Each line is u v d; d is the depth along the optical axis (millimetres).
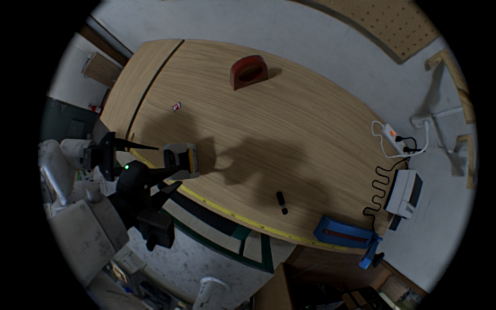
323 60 318
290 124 377
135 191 113
